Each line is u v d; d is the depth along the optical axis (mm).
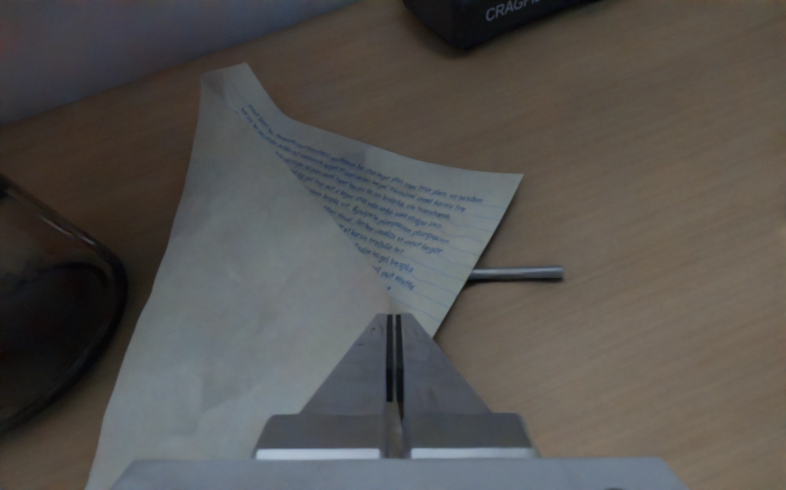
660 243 158
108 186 250
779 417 117
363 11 334
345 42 307
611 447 121
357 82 270
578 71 233
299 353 140
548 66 241
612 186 179
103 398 162
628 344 137
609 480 51
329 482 51
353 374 91
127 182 249
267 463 55
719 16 239
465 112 229
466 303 158
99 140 286
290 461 55
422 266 163
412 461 55
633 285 149
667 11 253
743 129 184
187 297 147
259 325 143
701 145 183
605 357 136
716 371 127
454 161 207
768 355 128
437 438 67
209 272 151
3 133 321
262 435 69
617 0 271
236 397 134
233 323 143
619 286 150
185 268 153
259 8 338
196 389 134
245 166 163
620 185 178
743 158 175
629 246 159
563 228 170
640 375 131
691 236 157
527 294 155
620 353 136
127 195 241
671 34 238
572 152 195
